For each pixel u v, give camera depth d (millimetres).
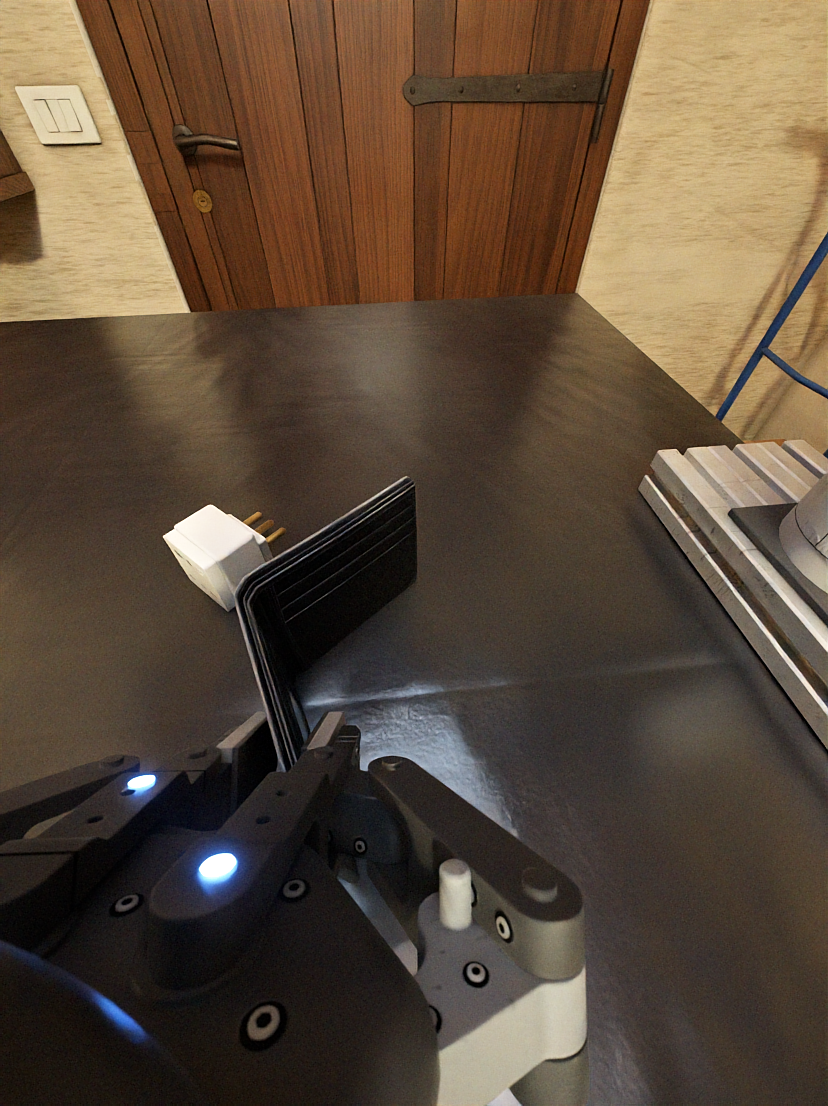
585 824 193
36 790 90
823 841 188
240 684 241
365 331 580
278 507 341
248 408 446
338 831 99
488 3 779
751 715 225
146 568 300
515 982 55
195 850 58
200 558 243
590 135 921
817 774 206
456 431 412
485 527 323
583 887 178
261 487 358
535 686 238
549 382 476
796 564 234
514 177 969
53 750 218
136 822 72
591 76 857
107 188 912
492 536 316
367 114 872
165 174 913
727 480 294
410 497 228
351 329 585
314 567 201
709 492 286
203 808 104
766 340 1125
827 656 208
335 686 239
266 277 1072
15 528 329
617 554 303
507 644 255
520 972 56
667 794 201
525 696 234
